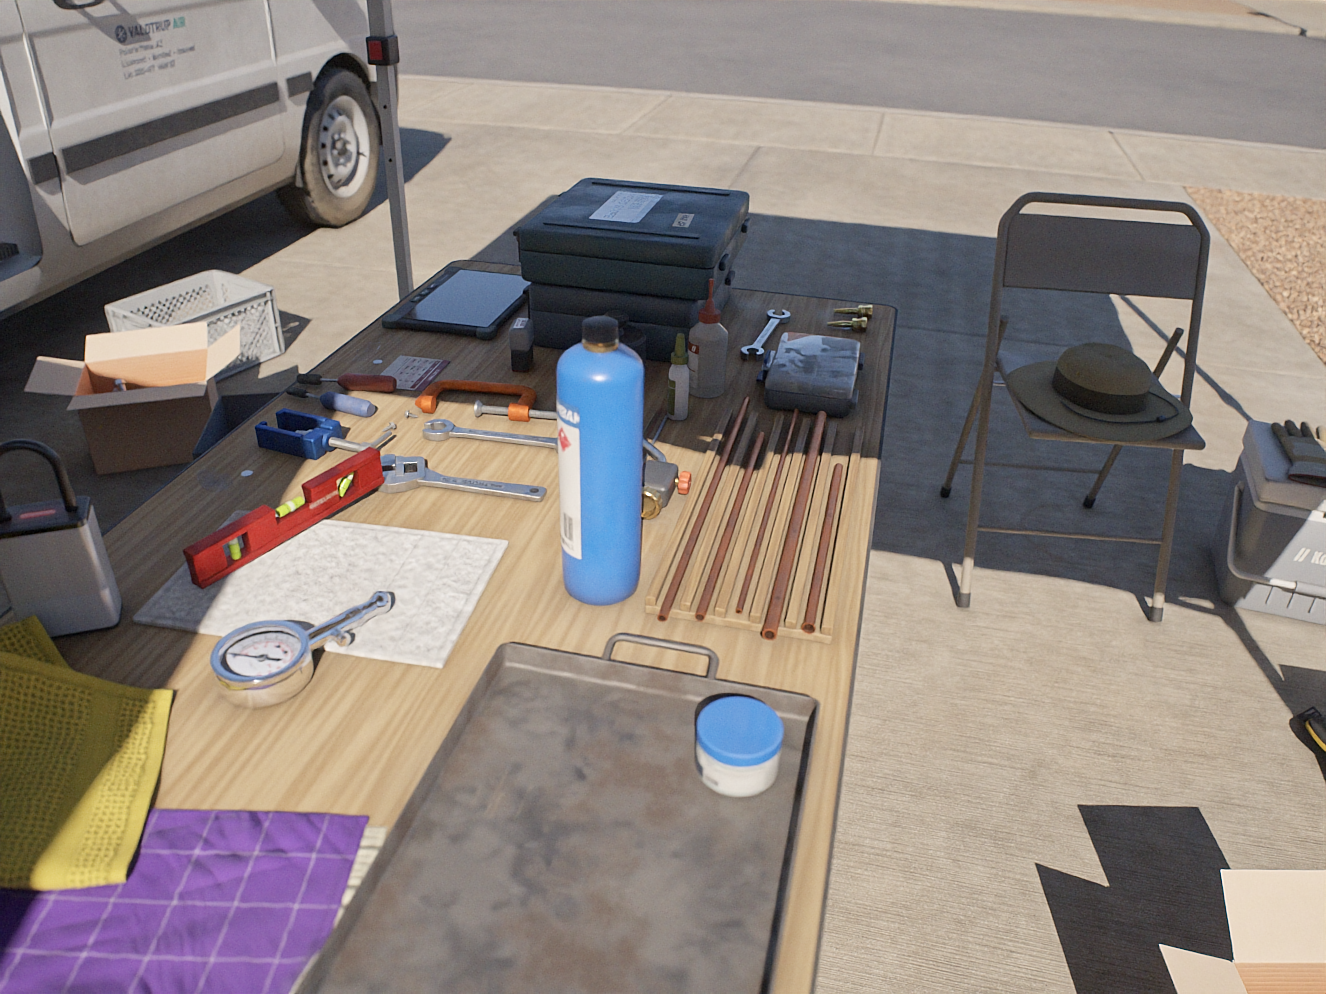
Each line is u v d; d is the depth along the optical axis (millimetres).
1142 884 1575
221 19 3323
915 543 2388
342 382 1309
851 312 1578
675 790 753
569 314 1413
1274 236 4704
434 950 634
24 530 821
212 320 2965
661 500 1066
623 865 694
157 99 3085
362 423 1241
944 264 4147
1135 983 1427
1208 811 1704
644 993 613
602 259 1358
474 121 6302
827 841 719
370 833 713
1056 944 1482
